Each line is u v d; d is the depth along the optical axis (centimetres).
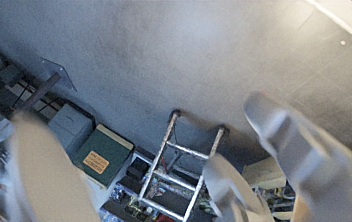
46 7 155.0
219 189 13.6
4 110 316.8
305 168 7.9
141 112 215.6
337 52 81.7
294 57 94.3
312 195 8.1
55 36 182.6
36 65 262.0
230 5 90.8
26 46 231.8
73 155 300.0
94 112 285.5
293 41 88.7
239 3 88.1
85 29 154.0
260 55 103.1
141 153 294.3
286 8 79.7
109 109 250.7
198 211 330.3
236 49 107.5
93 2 128.3
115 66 173.8
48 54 218.6
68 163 5.1
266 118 11.7
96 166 275.0
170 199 328.1
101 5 127.3
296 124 10.4
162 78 156.5
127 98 207.0
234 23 96.8
